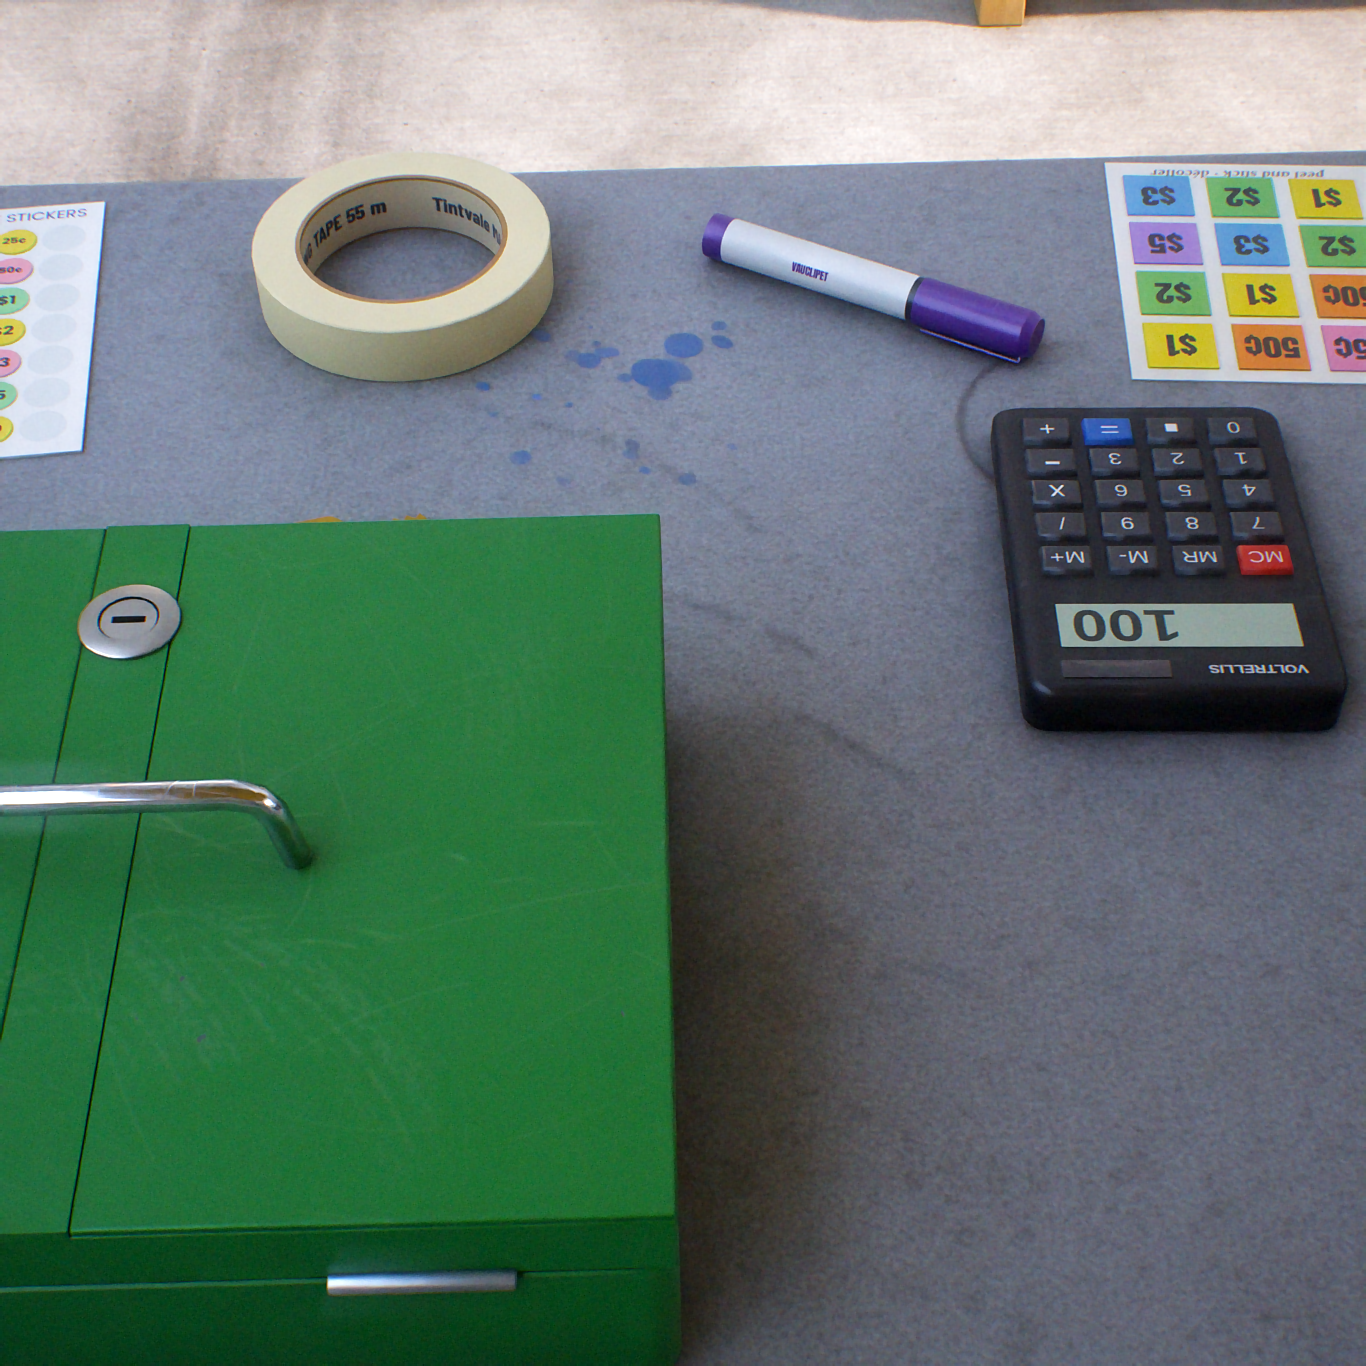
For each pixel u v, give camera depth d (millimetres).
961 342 862
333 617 657
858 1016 665
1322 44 2298
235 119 2236
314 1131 544
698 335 873
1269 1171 630
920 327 874
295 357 867
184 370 863
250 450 833
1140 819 713
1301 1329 598
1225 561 764
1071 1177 629
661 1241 537
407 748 623
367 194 903
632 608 658
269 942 581
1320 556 789
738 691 751
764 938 684
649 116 2230
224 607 660
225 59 2307
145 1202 532
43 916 587
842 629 769
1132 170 938
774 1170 632
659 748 622
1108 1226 619
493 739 625
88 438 838
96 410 849
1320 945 680
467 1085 552
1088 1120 641
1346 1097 645
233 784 577
